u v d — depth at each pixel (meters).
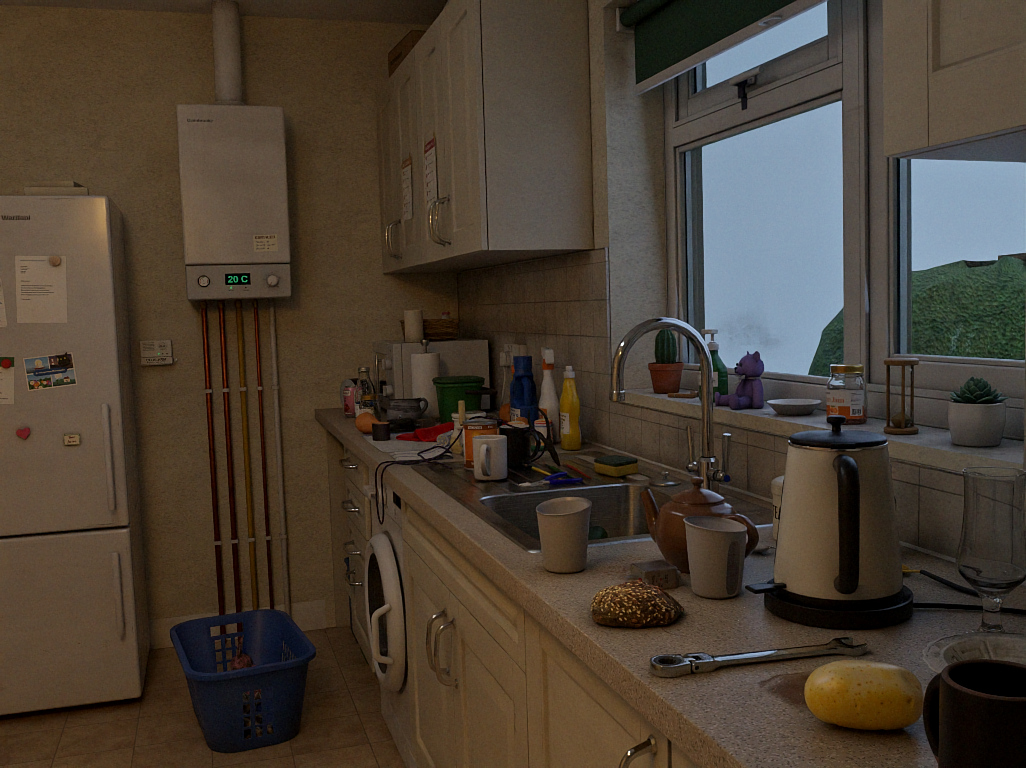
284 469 3.948
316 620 4.024
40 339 3.066
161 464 3.802
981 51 0.925
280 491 3.899
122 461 3.168
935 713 0.772
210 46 3.746
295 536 3.980
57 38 3.579
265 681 2.892
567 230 2.659
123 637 3.206
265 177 3.575
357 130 3.940
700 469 1.919
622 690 1.064
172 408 3.799
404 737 2.740
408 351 3.532
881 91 1.794
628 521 2.115
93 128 3.640
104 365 3.130
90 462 3.137
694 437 2.173
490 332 3.669
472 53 2.570
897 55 1.026
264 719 2.916
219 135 3.516
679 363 2.457
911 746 0.843
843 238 1.922
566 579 1.401
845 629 1.150
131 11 3.650
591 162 2.666
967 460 1.400
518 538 1.640
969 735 0.681
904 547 1.514
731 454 2.023
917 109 1.003
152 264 3.739
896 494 1.537
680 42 2.302
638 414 2.450
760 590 1.184
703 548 1.274
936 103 0.977
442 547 2.058
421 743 2.422
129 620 3.208
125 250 3.706
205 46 3.740
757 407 2.062
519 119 2.595
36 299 3.054
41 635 3.127
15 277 3.031
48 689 3.145
